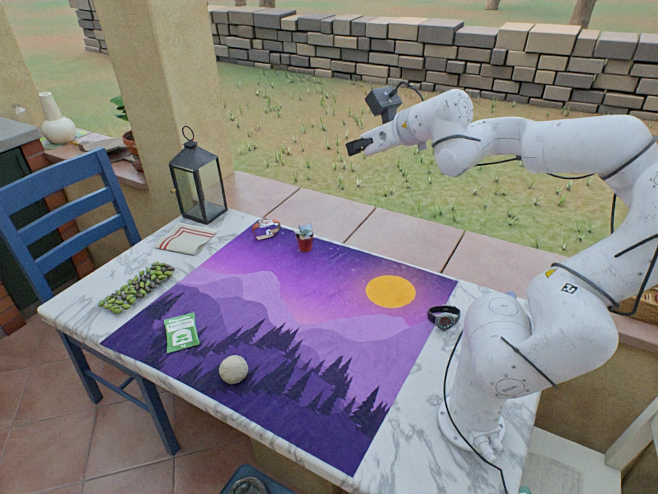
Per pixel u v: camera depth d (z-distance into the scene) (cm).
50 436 173.0
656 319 110.7
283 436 87.7
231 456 164.6
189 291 122.8
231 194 170.3
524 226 281.7
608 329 57.3
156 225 195.1
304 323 112.1
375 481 80.5
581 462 113.8
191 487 156.0
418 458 83.7
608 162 65.7
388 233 146.9
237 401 94.3
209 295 121.3
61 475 160.7
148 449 167.6
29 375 196.6
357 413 91.4
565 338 58.0
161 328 111.8
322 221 153.6
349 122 432.2
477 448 83.9
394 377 98.3
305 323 112.1
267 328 111.0
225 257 134.9
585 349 57.9
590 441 136.8
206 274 128.6
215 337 109.0
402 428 88.6
